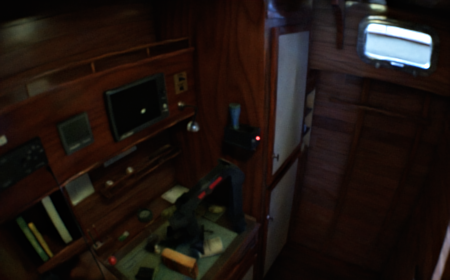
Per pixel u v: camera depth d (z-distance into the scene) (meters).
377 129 1.518
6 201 0.552
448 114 1.167
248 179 1.249
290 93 1.214
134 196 1.349
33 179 0.632
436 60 1.006
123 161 1.233
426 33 0.972
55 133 0.677
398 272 1.274
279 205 1.540
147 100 0.939
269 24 0.899
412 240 1.268
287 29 0.999
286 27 0.986
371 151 1.600
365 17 1.147
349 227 1.885
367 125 1.549
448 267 0.633
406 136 1.415
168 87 1.045
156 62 0.955
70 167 0.746
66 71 0.832
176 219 1.015
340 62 1.340
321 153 1.834
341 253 1.958
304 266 1.948
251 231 1.224
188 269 0.972
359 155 1.664
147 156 1.369
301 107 1.424
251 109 1.065
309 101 1.704
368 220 1.780
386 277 1.526
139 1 1.058
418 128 1.328
